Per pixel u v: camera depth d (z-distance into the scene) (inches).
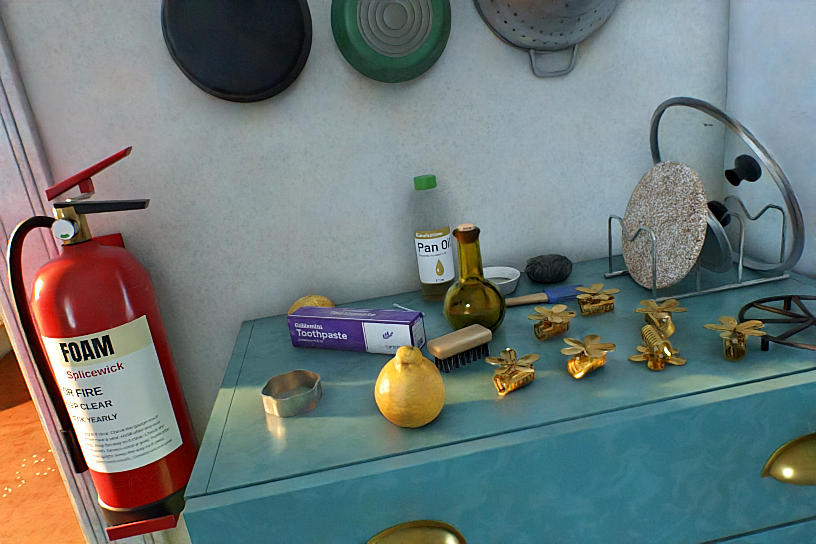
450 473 20.53
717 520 23.08
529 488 21.24
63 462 36.17
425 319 32.34
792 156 32.19
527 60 34.11
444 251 33.80
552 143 35.78
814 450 22.10
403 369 21.41
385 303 35.61
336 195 34.69
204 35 29.29
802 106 30.95
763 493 23.04
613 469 21.57
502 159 35.59
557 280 34.55
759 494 23.02
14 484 84.83
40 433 98.43
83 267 28.11
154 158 32.56
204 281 34.98
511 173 35.93
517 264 37.75
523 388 23.93
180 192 33.30
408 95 33.66
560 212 37.16
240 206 34.03
